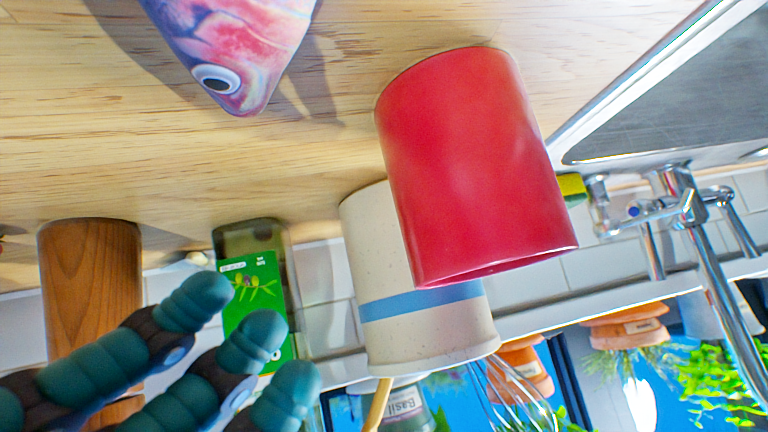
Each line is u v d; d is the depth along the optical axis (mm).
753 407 893
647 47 187
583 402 666
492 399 522
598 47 177
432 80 153
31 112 138
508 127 147
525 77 188
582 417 671
